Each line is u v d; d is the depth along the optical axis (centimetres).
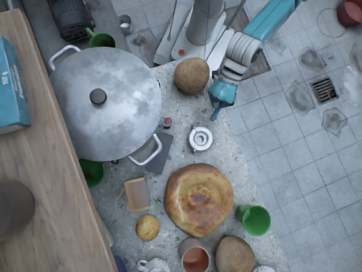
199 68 65.4
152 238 66.3
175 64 76.2
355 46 184.1
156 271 67.2
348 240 163.9
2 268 28.6
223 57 171.1
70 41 91.6
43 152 30.7
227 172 73.6
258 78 171.9
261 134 166.8
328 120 173.8
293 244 159.4
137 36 166.1
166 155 70.2
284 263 71.9
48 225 29.7
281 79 173.8
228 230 71.4
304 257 159.1
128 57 46.7
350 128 174.8
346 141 173.2
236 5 177.6
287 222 160.9
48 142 30.9
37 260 29.1
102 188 69.0
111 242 64.0
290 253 158.5
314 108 173.8
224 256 61.8
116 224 68.2
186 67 65.3
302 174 166.4
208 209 69.1
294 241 159.8
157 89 46.7
